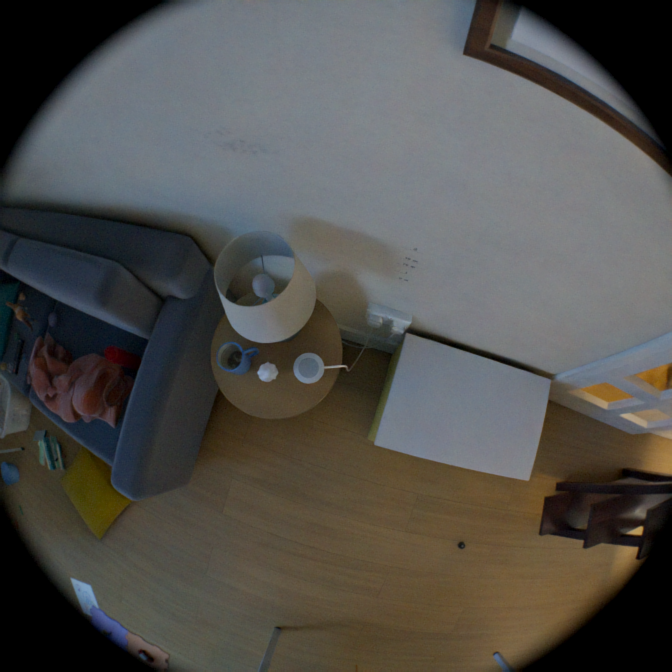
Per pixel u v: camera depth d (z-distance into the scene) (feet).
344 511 4.518
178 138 1.758
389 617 4.009
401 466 4.679
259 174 2.009
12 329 3.734
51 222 3.067
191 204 2.608
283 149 1.721
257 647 3.802
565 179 1.206
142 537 4.306
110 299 2.542
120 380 3.425
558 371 3.599
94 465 4.271
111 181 2.436
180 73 1.199
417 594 4.119
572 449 4.641
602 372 2.939
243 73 1.196
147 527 4.362
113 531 4.291
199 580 4.153
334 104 1.313
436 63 0.936
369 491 4.592
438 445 3.513
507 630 3.763
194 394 3.780
